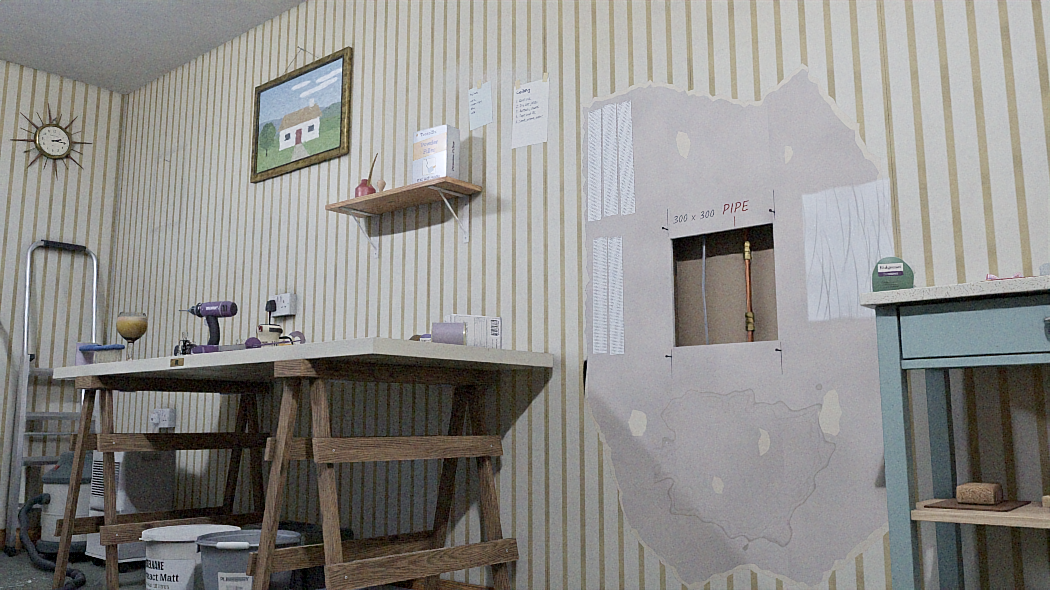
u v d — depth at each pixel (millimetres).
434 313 2962
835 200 2098
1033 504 1654
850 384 2024
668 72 2457
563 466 2534
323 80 3532
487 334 2527
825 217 2109
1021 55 1868
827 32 2162
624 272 2475
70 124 4497
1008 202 1851
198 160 4143
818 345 2085
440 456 2438
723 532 2186
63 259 4416
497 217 2823
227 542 2394
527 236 2729
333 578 2058
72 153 4504
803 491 2067
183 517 3401
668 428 2324
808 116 2169
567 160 2660
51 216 4392
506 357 2401
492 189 2852
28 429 4208
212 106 4117
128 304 4440
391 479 3004
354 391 3188
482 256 2846
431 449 2421
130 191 4578
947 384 1833
